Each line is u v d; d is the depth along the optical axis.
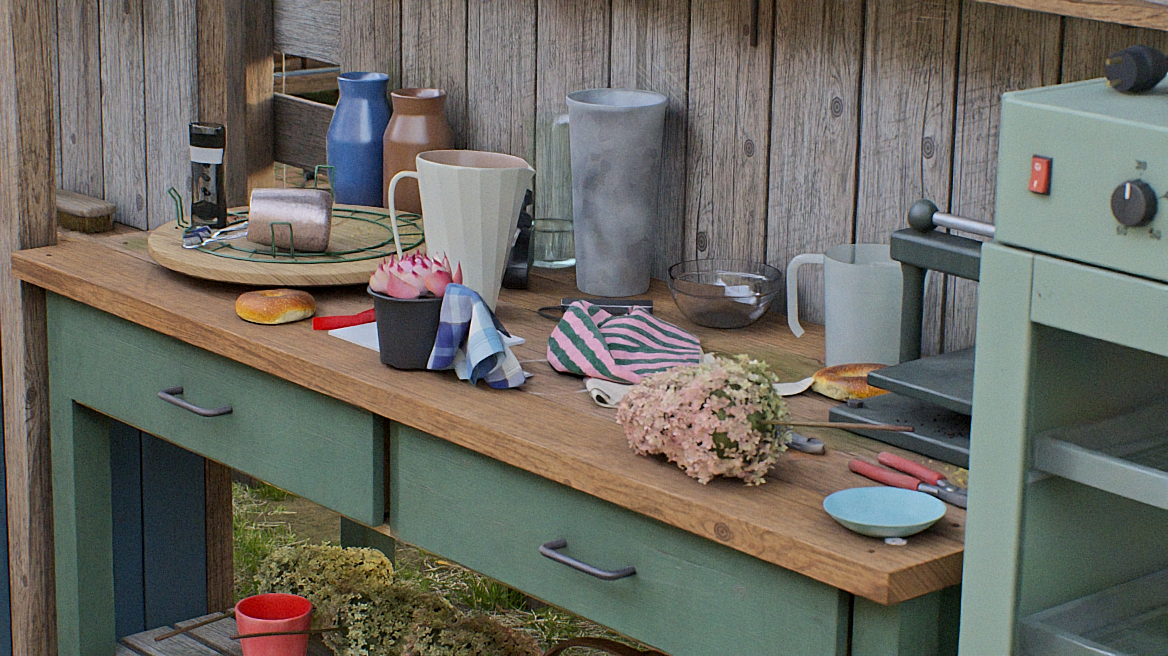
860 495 2.716
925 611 2.630
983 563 2.516
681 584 2.811
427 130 3.825
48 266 3.638
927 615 2.634
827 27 3.330
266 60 5.348
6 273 3.766
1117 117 2.329
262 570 3.955
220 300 3.476
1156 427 2.641
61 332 3.718
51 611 3.884
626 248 3.511
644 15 3.573
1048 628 2.558
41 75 3.696
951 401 2.872
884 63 3.269
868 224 3.330
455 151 3.445
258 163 5.386
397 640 3.794
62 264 3.645
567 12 3.687
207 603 4.256
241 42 5.312
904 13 3.232
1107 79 2.446
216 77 4.063
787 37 3.383
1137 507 2.676
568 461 2.879
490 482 3.026
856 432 2.963
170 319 3.428
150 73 4.106
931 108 3.224
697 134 3.533
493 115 3.840
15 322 3.769
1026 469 2.472
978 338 2.478
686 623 2.814
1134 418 2.615
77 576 3.793
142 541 4.154
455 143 3.914
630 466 2.846
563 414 3.022
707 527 2.731
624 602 2.884
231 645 3.909
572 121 3.495
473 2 3.834
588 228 3.513
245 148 5.361
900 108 3.261
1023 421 2.455
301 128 5.328
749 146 3.464
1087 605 2.627
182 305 3.449
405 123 3.828
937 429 2.915
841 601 2.646
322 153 5.288
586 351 3.144
